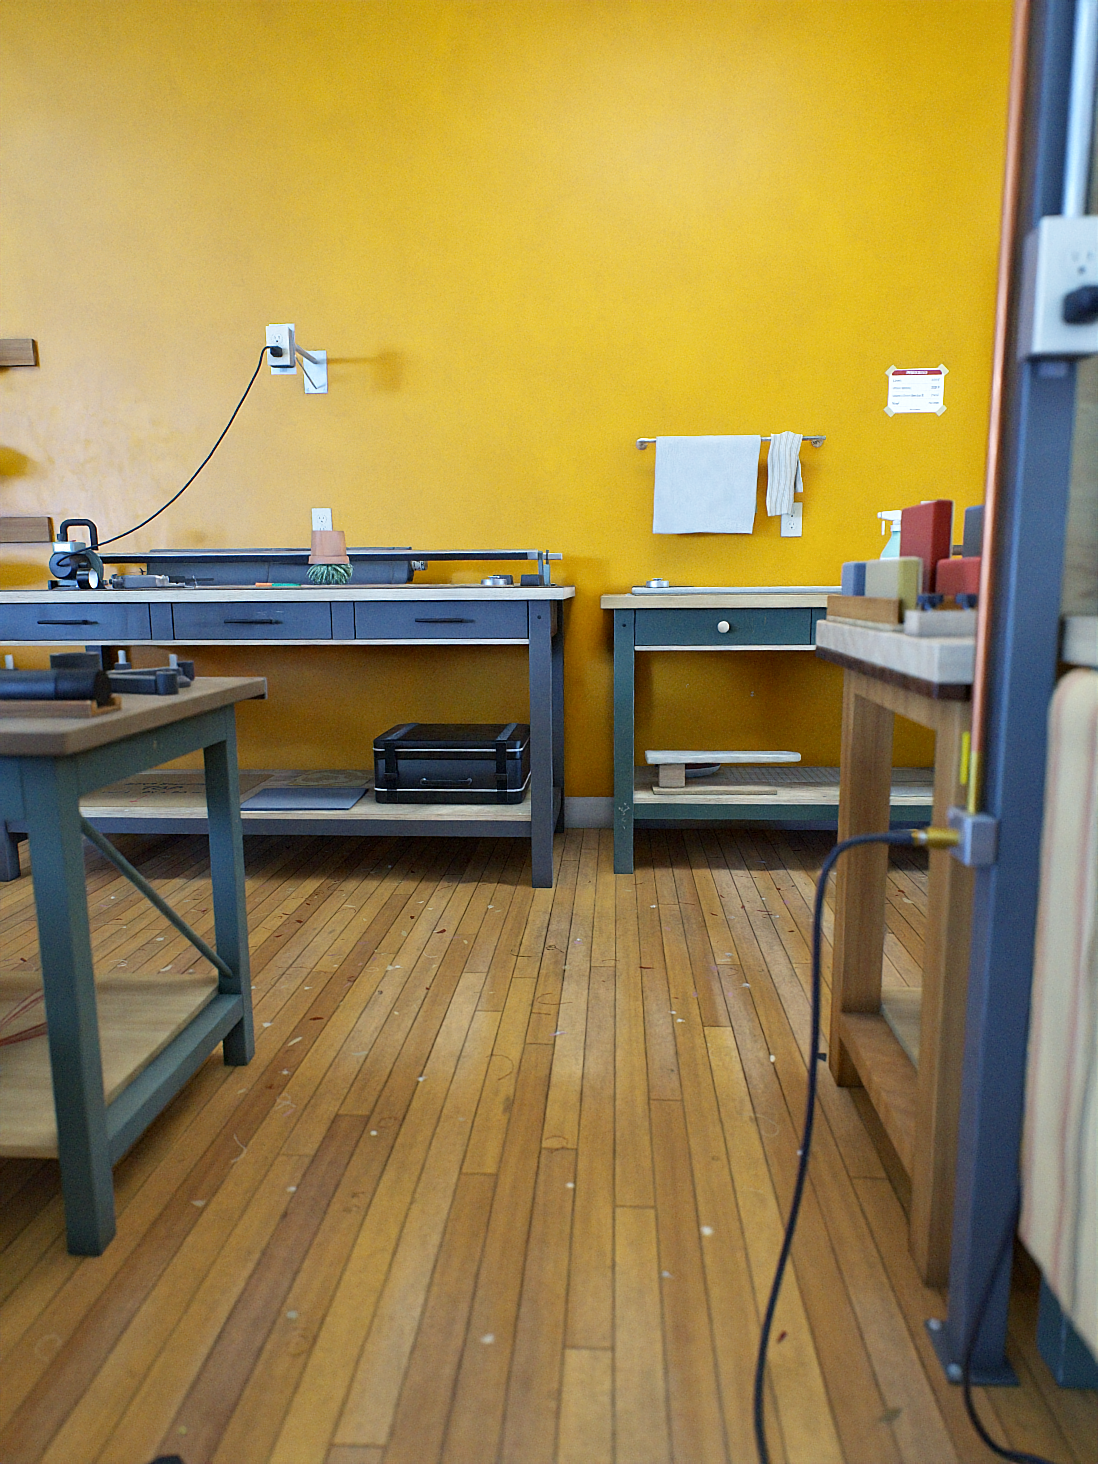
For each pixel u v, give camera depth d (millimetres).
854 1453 987
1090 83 853
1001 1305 1073
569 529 3361
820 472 3279
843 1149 1514
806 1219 1349
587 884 2858
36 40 3216
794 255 3176
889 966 2233
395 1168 1474
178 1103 1664
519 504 3358
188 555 3202
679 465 3215
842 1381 1075
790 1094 1679
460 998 2077
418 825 2827
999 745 980
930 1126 1192
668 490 3227
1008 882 998
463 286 3256
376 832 2838
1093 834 717
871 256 3163
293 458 3381
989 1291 888
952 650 1052
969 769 1004
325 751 3540
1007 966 1012
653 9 3087
